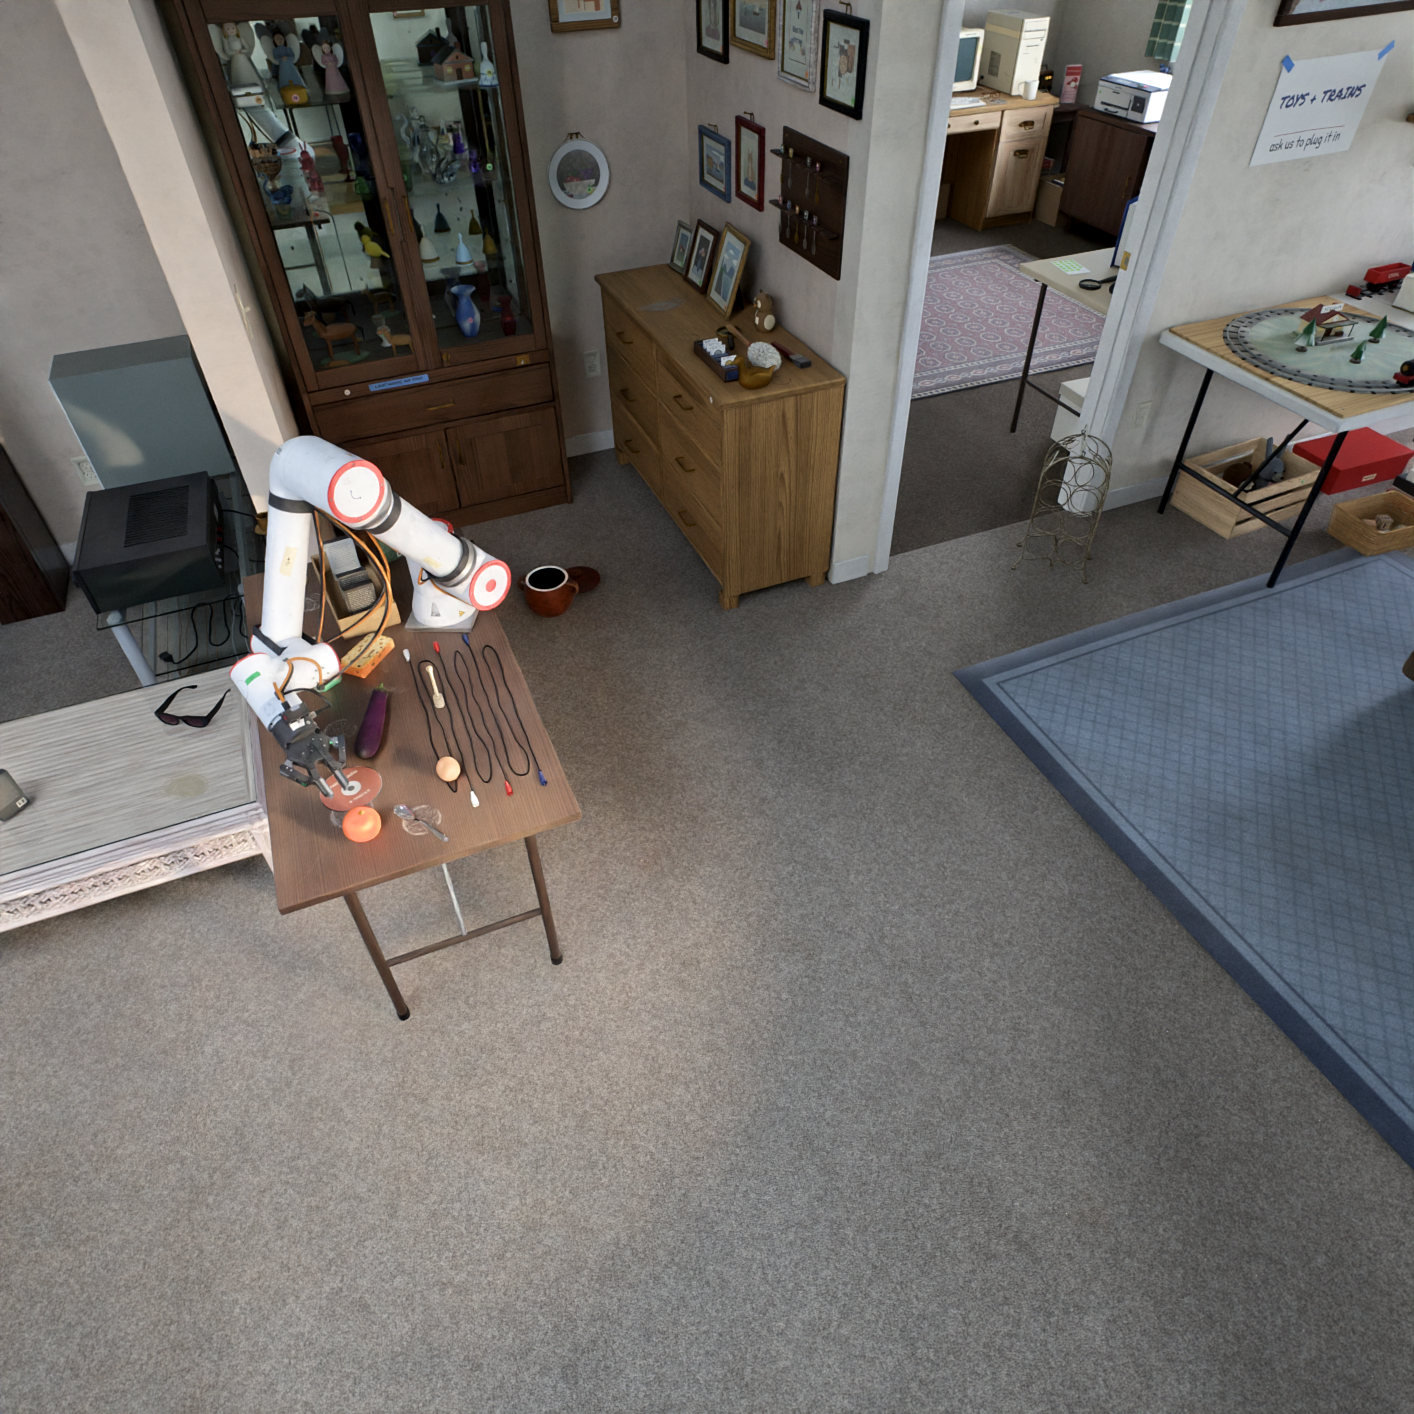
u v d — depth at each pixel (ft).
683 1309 6.007
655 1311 6.002
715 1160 6.667
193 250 6.900
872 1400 5.653
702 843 8.716
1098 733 9.635
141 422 9.678
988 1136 6.757
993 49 20.195
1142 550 12.017
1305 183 10.562
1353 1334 5.873
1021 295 18.298
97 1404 5.716
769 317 10.491
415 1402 5.682
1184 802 8.954
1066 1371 5.744
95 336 10.716
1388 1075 7.019
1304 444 13.153
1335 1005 7.428
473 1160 6.692
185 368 9.525
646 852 8.651
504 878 8.463
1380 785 9.074
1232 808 8.892
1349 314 11.157
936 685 10.226
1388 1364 5.764
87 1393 5.757
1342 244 11.372
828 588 11.519
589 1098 7.003
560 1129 6.841
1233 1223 6.324
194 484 9.235
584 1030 7.396
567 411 13.535
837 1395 5.672
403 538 6.130
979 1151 6.683
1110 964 7.742
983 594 11.390
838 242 9.215
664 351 10.433
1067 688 10.131
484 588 6.818
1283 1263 6.152
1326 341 10.480
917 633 10.871
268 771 6.308
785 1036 7.335
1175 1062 7.132
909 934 7.980
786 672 10.415
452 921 8.142
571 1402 5.668
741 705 10.044
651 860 8.584
